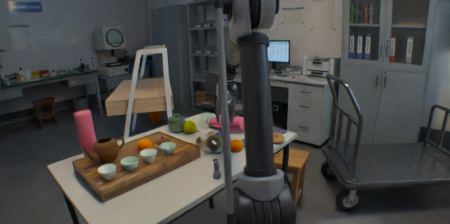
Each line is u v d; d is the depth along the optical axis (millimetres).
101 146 884
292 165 1537
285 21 3341
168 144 1011
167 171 932
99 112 4430
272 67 3459
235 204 548
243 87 575
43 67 3943
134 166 848
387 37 2187
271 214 530
